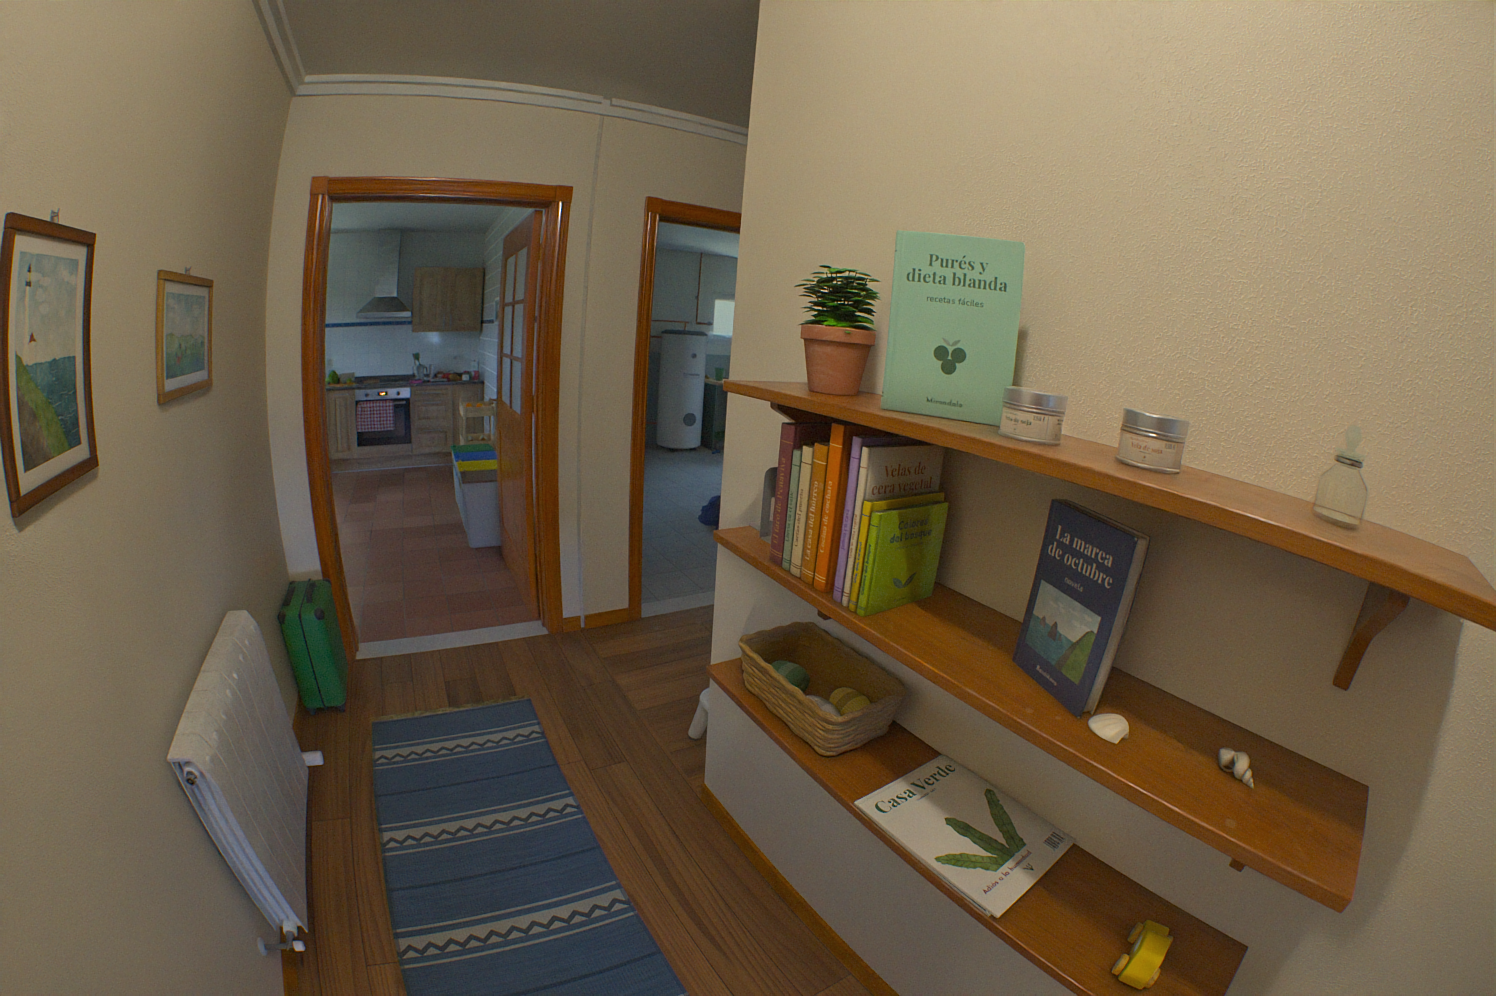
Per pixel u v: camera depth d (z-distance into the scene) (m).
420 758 1.690
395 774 1.580
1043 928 0.523
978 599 0.840
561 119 2.116
